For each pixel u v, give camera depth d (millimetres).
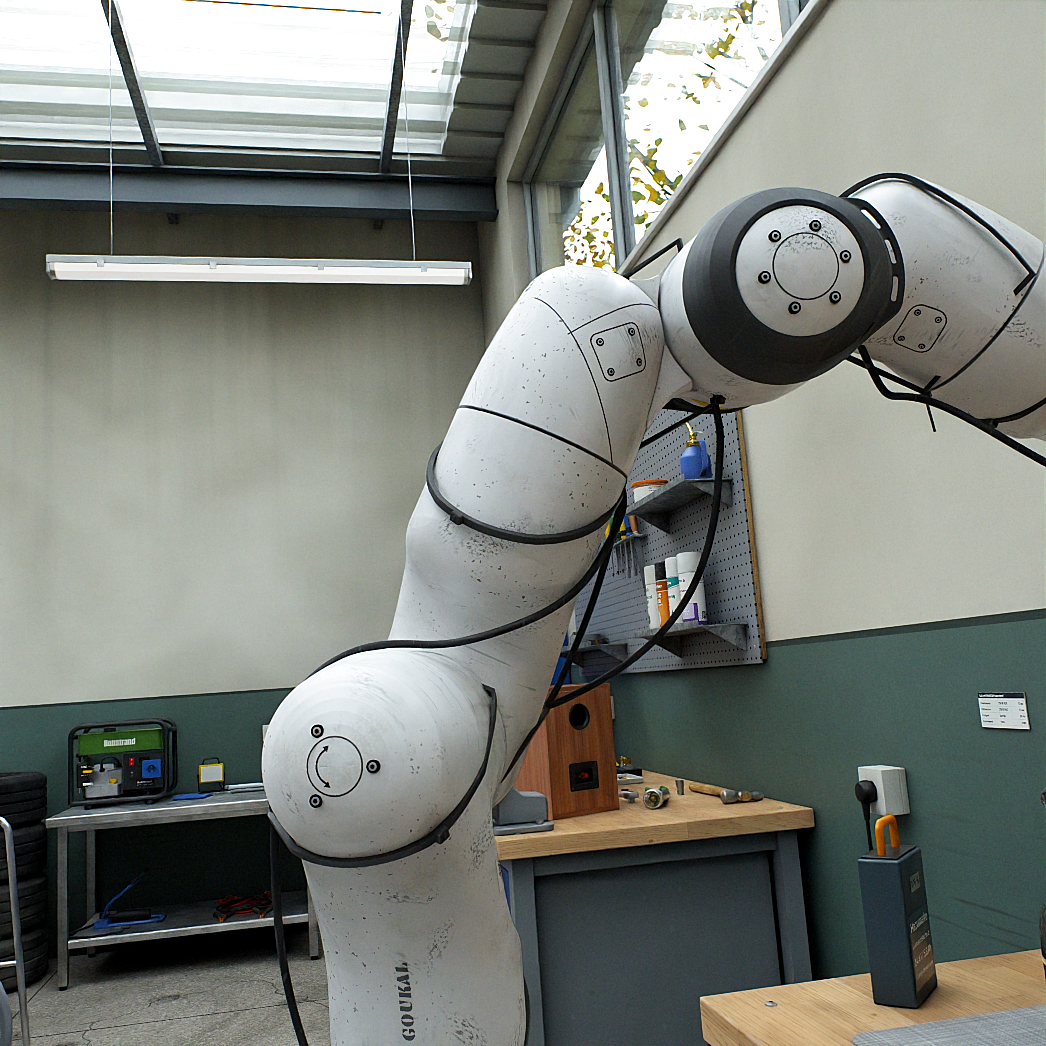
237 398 5638
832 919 2140
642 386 576
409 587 617
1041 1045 800
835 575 2076
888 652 1894
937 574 1737
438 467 580
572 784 2334
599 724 2404
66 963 4420
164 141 5080
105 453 5449
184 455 5530
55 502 5357
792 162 2191
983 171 1583
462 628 606
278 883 525
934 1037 832
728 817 2154
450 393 5888
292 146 5209
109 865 5121
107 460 5445
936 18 1684
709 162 2630
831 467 2075
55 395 5447
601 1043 2100
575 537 556
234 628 5432
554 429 551
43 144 4977
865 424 1943
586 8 3900
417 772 474
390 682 489
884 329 593
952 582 1697
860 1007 924
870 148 1892
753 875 2223
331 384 5757
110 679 5267
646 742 3310
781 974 2390
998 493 1576
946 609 1716
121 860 5135
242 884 5229
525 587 557
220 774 5178
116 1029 3820
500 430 556
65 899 4460
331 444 5700
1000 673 1587
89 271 3580
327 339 5796
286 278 3733
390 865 489
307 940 5003
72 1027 3881
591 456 558
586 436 556
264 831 5293
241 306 5729
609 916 2146
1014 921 1576
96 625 5297
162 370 5582
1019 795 1554
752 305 513
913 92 1754
